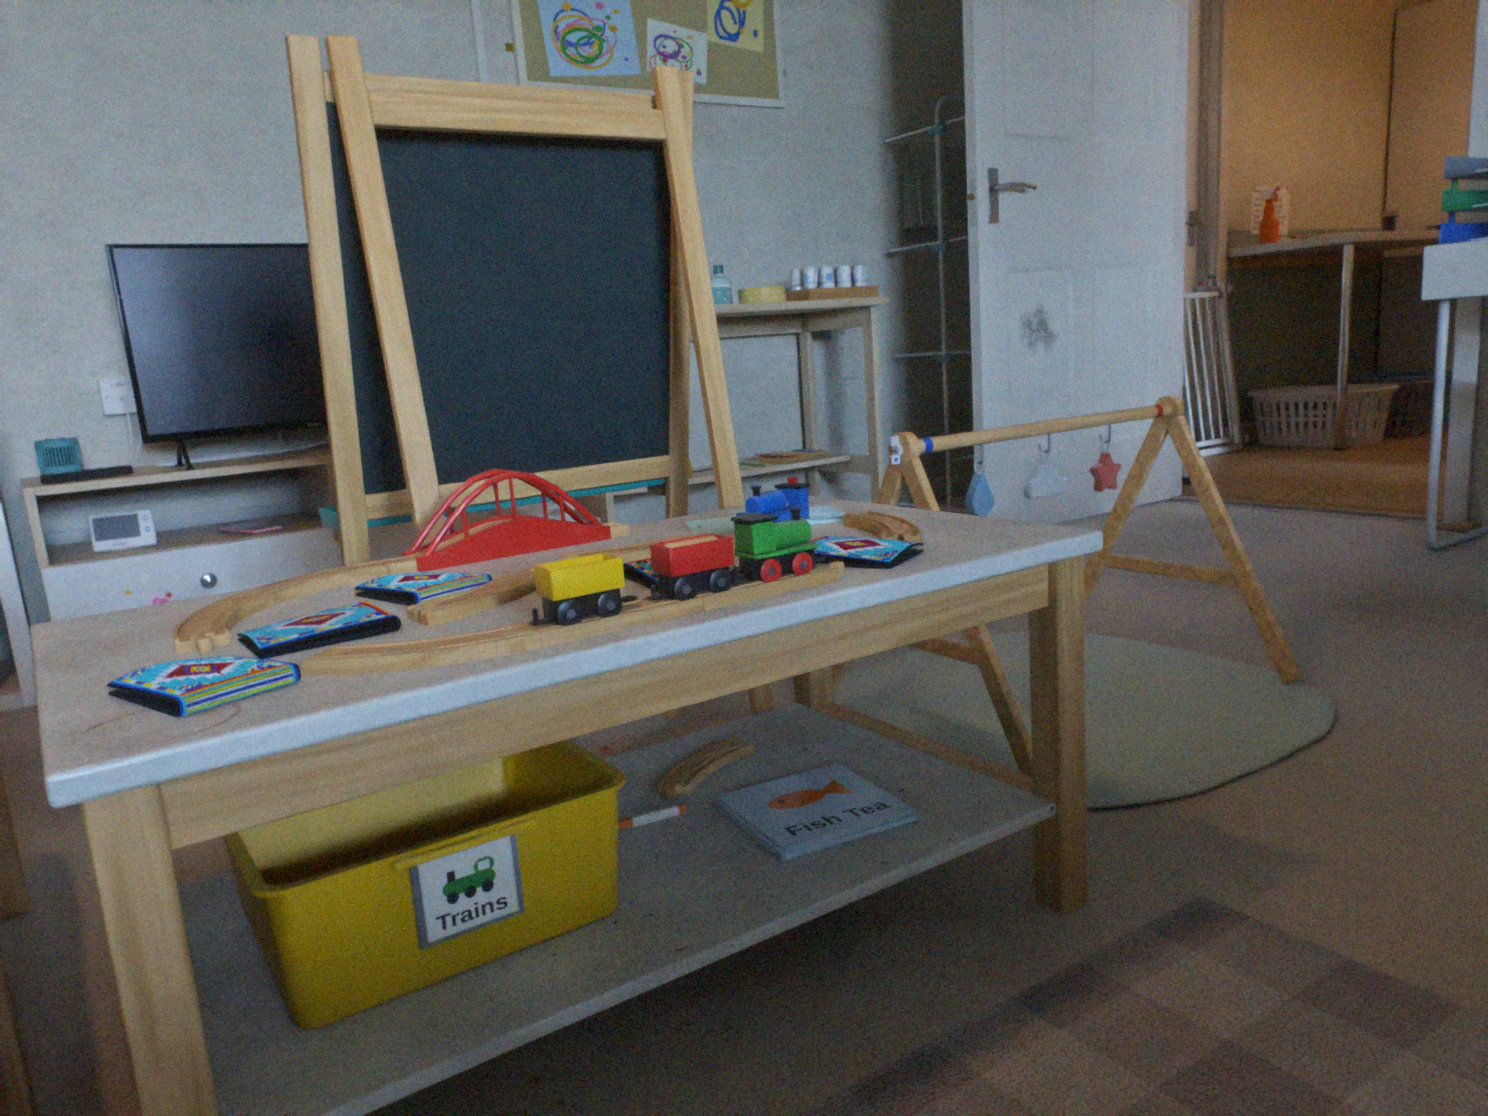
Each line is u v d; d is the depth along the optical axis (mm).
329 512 1518
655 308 1642
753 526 920
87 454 2614
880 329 3909
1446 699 1738
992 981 1075
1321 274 5410
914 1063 959
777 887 1025
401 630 909
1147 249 3523
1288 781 1479
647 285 1623
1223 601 2414
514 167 1459
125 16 2549
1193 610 2359
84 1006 1156
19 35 2447
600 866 974
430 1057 813
